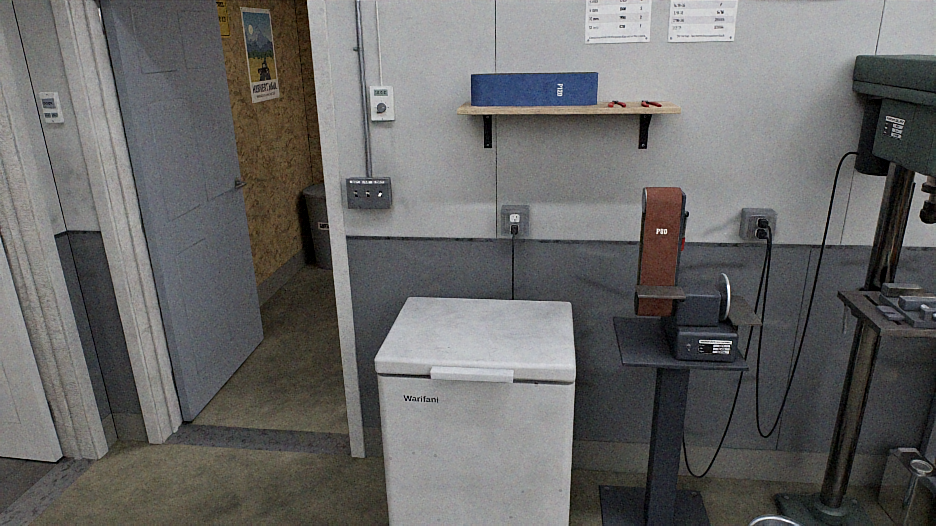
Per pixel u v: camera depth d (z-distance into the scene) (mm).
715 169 2178
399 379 1895
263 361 3617
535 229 2331
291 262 4879
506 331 2027
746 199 2199
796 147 2121
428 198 2341
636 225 2279
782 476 2555
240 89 4006
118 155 2524
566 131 2197
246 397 3254
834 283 2261
